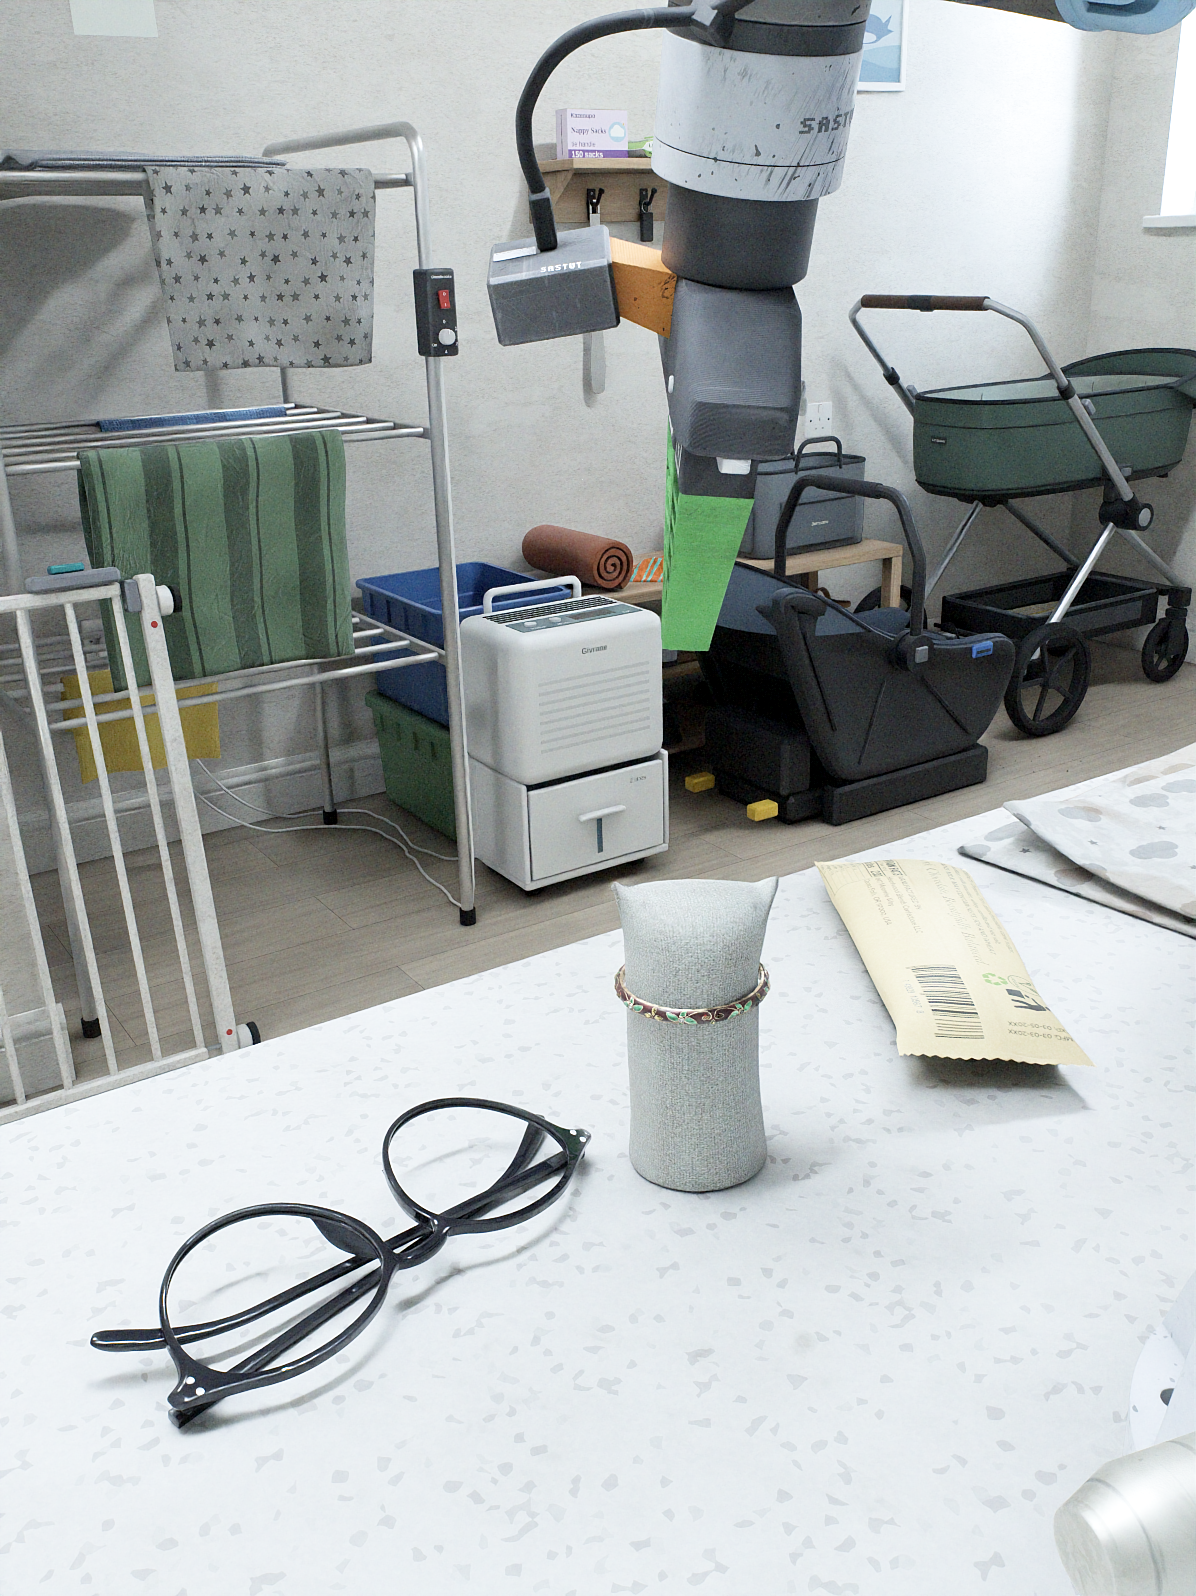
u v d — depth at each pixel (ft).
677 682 12.248
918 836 2.145
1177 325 13.071
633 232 10.855
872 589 13.252
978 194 12.614
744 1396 1.119
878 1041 1.603
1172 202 13.025
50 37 8.418
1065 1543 0.830
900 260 12.343
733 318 1.545
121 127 8.749
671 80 1.495
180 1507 1.036
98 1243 1.313
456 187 9.999
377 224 9.767
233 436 7.669
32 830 9.589
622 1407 1.112
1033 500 14.102
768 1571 0.974
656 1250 1.282
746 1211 1.330
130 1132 1.476
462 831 8.556
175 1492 1.049
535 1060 1.584
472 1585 0.970
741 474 1.670
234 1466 1.069
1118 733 11.785
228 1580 0.979
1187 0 1.233
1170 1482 0.813
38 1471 1.071
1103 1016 1.643
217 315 7.035
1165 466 12.310
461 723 8.350
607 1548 0.994
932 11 11.797
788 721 11.222
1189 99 12.771
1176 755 2.379
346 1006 7.866
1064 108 12.881
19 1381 1.156
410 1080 1.553
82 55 8.532
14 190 7.421
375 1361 1.164
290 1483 1.053
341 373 9.918
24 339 8.779
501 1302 1.224
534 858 8.857
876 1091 1.510
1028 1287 1.226
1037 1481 1.038
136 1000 7.995
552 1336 1.185
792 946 1.823
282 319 7.261
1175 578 12.710
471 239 10.165
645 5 10.398
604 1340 1.179
